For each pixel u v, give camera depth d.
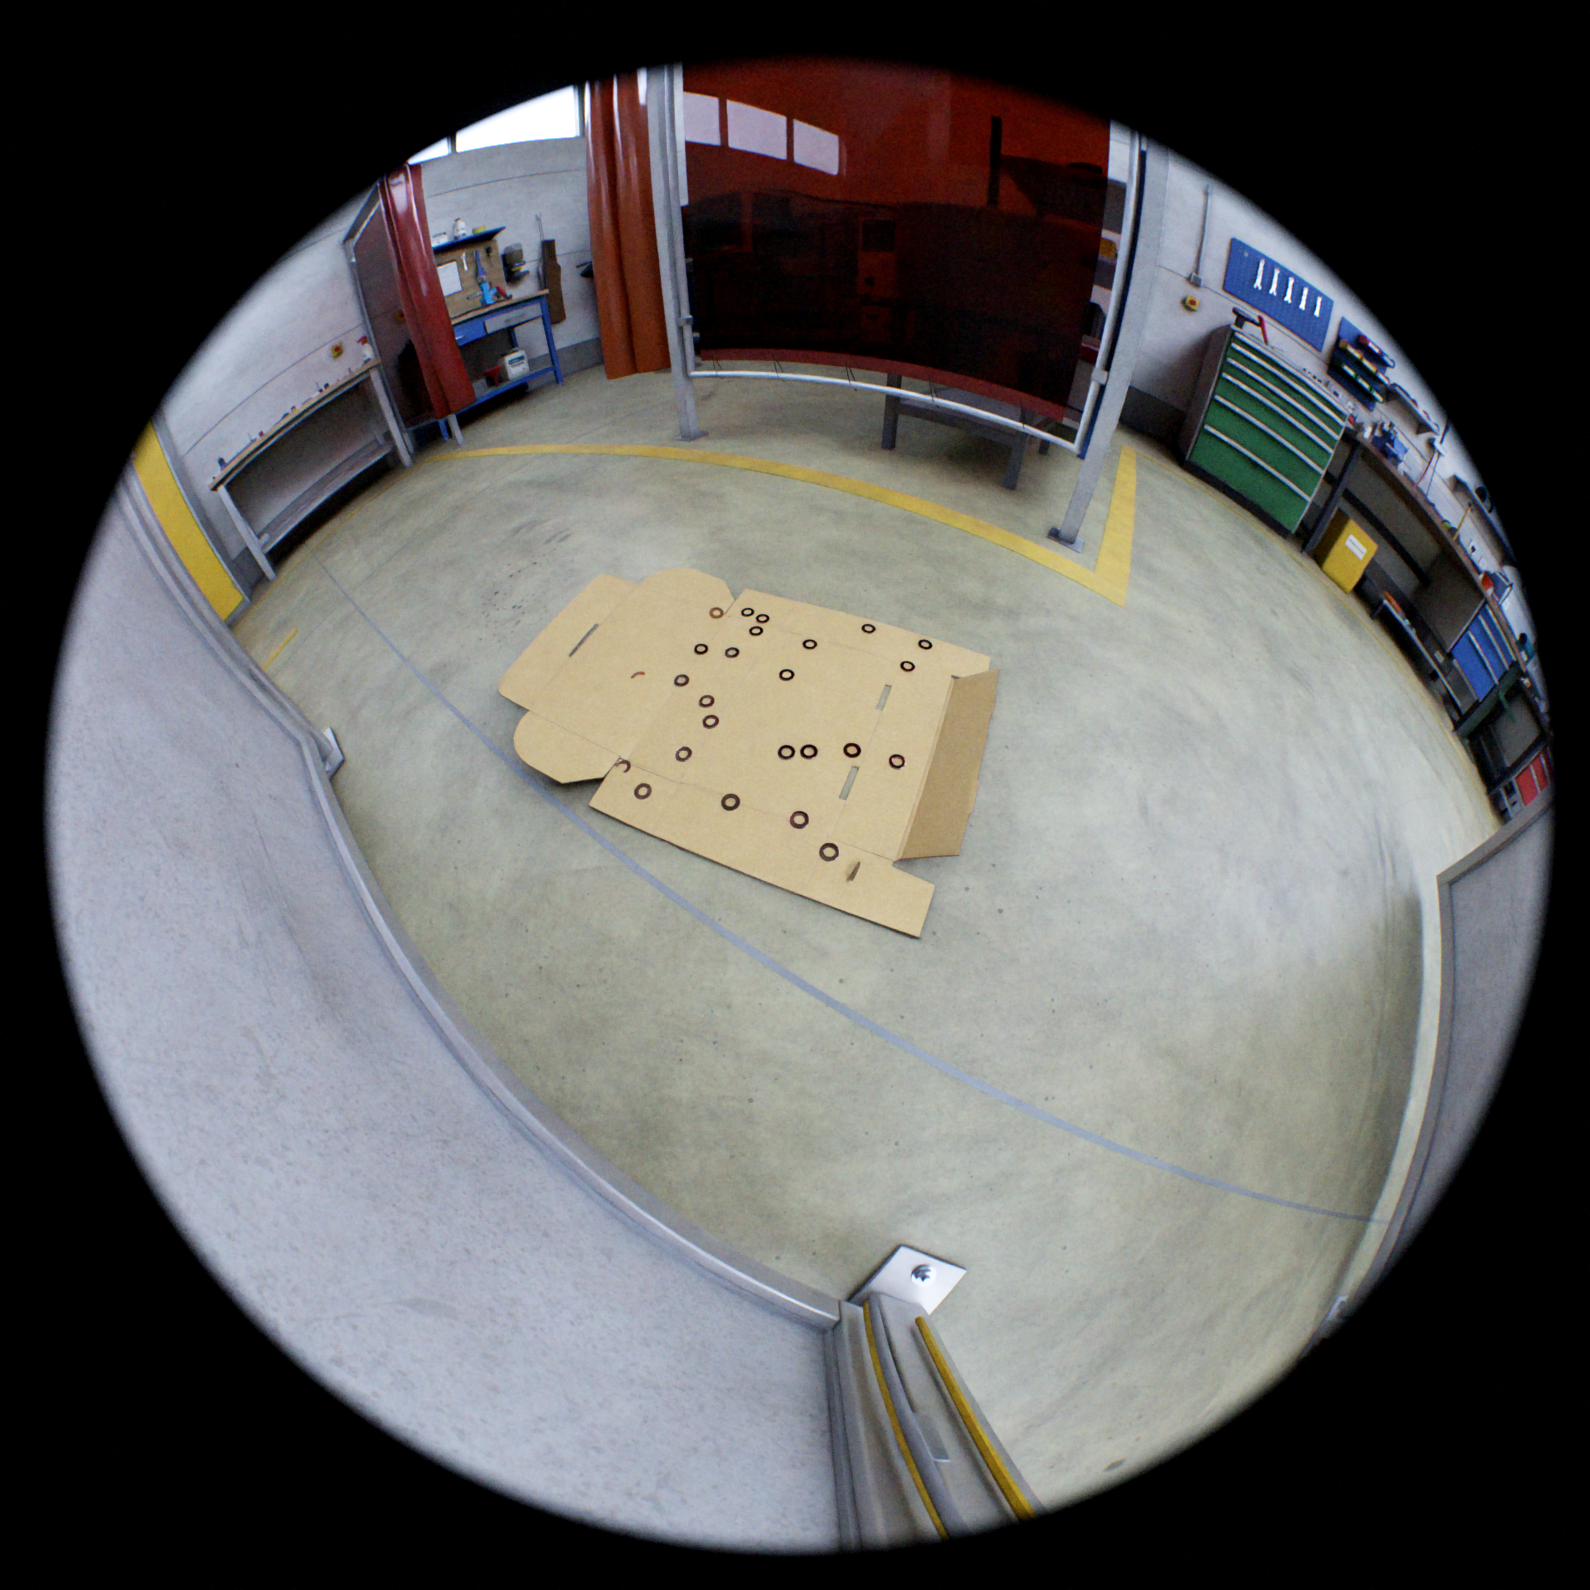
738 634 0.635
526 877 0.470
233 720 0.258
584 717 0.547
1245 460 1.121
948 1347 0.218
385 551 0.975
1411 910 0.365
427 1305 0.059
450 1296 0.073
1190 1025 0.371
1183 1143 0.303
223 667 0.272
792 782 0.522
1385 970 0.329
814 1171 0.335
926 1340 0.176
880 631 0.638
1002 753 0.543
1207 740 0.561
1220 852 0.471
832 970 0.428
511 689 0.538
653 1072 0.379
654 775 0.527
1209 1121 0.308
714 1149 0.345
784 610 0.660
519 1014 0.398
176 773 0.120
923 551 0.754
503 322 1.427
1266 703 0.615
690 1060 0.386
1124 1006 0.393
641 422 1.267
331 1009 0.183
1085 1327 0.200
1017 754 0.542
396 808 0.514
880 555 0.742
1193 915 0.434
